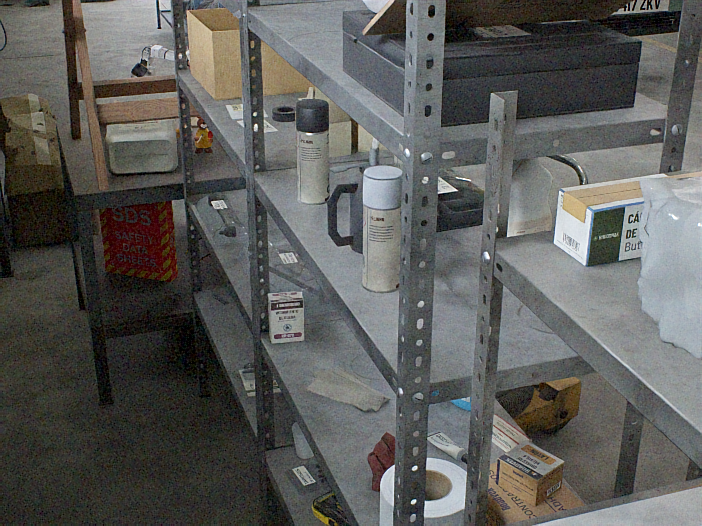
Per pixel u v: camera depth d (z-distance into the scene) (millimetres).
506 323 1555
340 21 1886
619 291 1147
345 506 1783
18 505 2853
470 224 1890
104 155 3327
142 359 3581
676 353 1022
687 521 1444
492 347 1351
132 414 3268
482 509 1467
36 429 3190
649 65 7410
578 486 2945
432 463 1699
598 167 5416
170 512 2829
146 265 3491
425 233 1292
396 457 1465
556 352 1475
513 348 1485
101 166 3050
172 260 3472
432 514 1581
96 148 3054
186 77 2849
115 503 2864
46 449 3094
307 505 2273
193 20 2744
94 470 3001
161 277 3490
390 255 1618
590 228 1182
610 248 1203
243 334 2979
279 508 2848
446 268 1732
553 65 1318
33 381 3446
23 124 4420
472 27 1408
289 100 2650
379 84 1407
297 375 2150
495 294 1316
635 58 1356
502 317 1572
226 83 2632
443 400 1417
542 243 1266
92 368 3524
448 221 1868
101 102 6469
